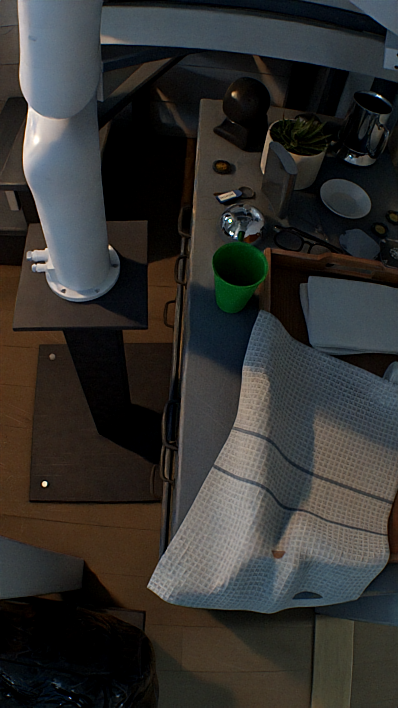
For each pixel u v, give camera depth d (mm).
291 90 1773
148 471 1437
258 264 740
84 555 1325
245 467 646
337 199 927
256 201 913
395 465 695
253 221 834
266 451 649
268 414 672
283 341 748
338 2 766
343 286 794
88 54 419
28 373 1554
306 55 860
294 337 778
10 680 643
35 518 1357
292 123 899
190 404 726
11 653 672
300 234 852
